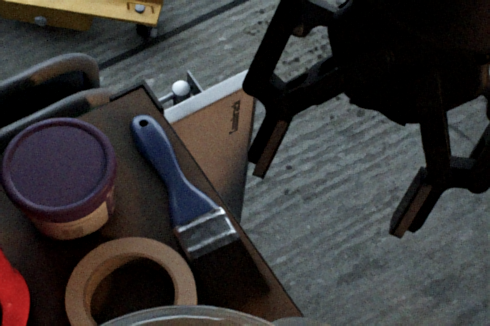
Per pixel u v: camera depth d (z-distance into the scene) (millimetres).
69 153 882
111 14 2037
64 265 915
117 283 906
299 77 531
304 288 1861
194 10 2168
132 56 2109
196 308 534
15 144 884
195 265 898
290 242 1905
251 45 2124
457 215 1934
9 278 871
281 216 1932
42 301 898
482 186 517
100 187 864
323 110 2047
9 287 871
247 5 2174
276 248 1899
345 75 499
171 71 2091
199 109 1119
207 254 903
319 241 1907
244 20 2155
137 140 963
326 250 1898
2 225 934
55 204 858
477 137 2017
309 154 1997
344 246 1902
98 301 898
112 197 911
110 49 2118
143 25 2082
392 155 1997
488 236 1913
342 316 1835
